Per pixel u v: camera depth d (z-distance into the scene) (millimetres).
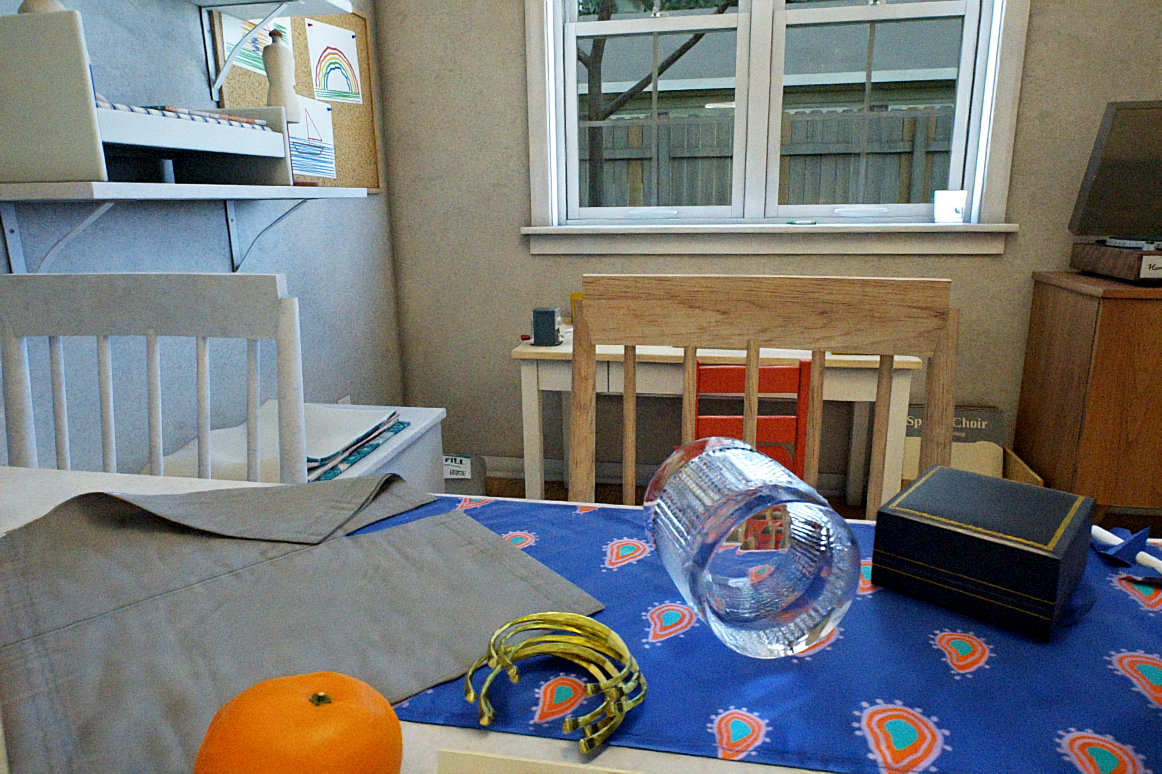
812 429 771
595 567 448
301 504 531
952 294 2213
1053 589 359
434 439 1781
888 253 2206
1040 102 2052
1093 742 301
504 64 2294
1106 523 2184
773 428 1643
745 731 309
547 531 498
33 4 1032
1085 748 297
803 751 298
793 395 1813
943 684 337
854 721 314
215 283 872
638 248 2339
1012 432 2275
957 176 2203
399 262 2512
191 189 1170
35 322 911
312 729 248
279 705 256
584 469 825
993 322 2210
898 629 380
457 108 2353
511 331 2497
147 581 435
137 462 1439
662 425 2478
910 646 366
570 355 1873
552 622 362
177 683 342
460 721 318
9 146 1029
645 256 2354
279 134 1412
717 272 2325
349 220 2210
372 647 368
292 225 1923
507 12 2256
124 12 1375
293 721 250
